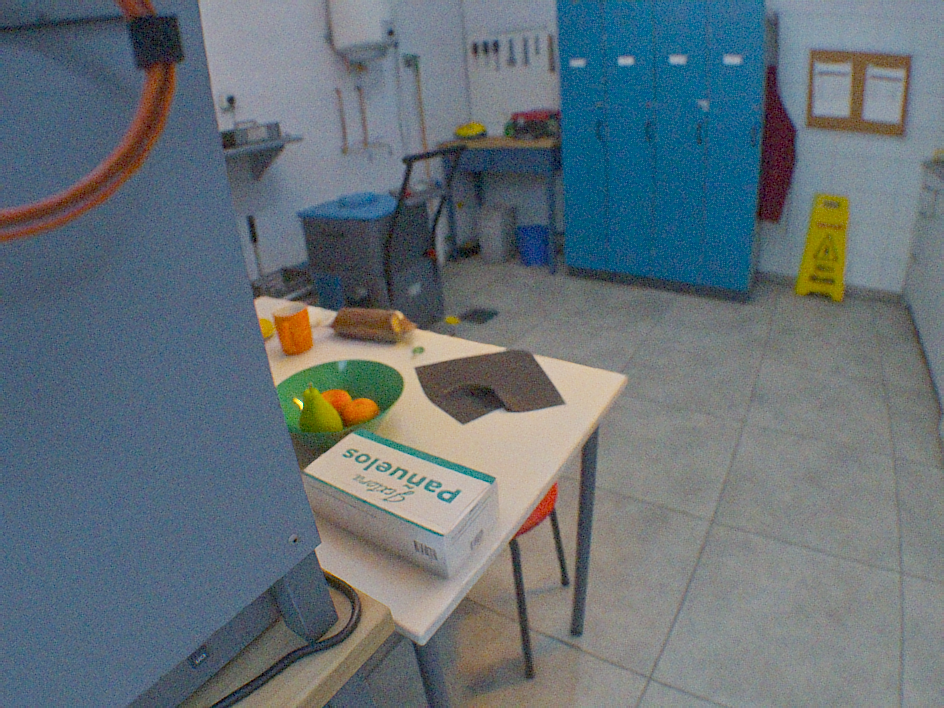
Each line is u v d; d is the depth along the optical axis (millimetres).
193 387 247
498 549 647
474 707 1122
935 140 2395
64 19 159
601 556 1508
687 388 2279
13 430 177
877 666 1029
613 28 2769
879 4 2285
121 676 227
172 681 297
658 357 2552
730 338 2661
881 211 2731
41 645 191
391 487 646
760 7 2297
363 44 2679
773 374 2305
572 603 1243
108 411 212
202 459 257
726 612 1268
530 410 901
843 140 2708
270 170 2722
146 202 210
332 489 654
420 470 672
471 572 605
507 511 693
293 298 2365
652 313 3019
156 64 155
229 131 2182
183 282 233
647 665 1170
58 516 196
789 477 1693
